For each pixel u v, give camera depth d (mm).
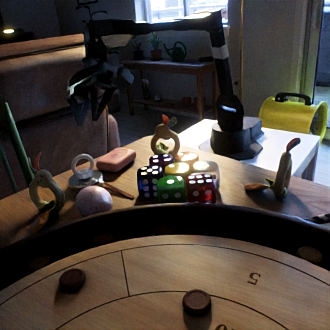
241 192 595
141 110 3821
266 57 2611
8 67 1079
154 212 497
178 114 3555
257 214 460
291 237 446
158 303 350
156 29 770
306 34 2367
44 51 1183
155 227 505
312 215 513
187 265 400
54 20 4518
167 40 3281
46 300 364
